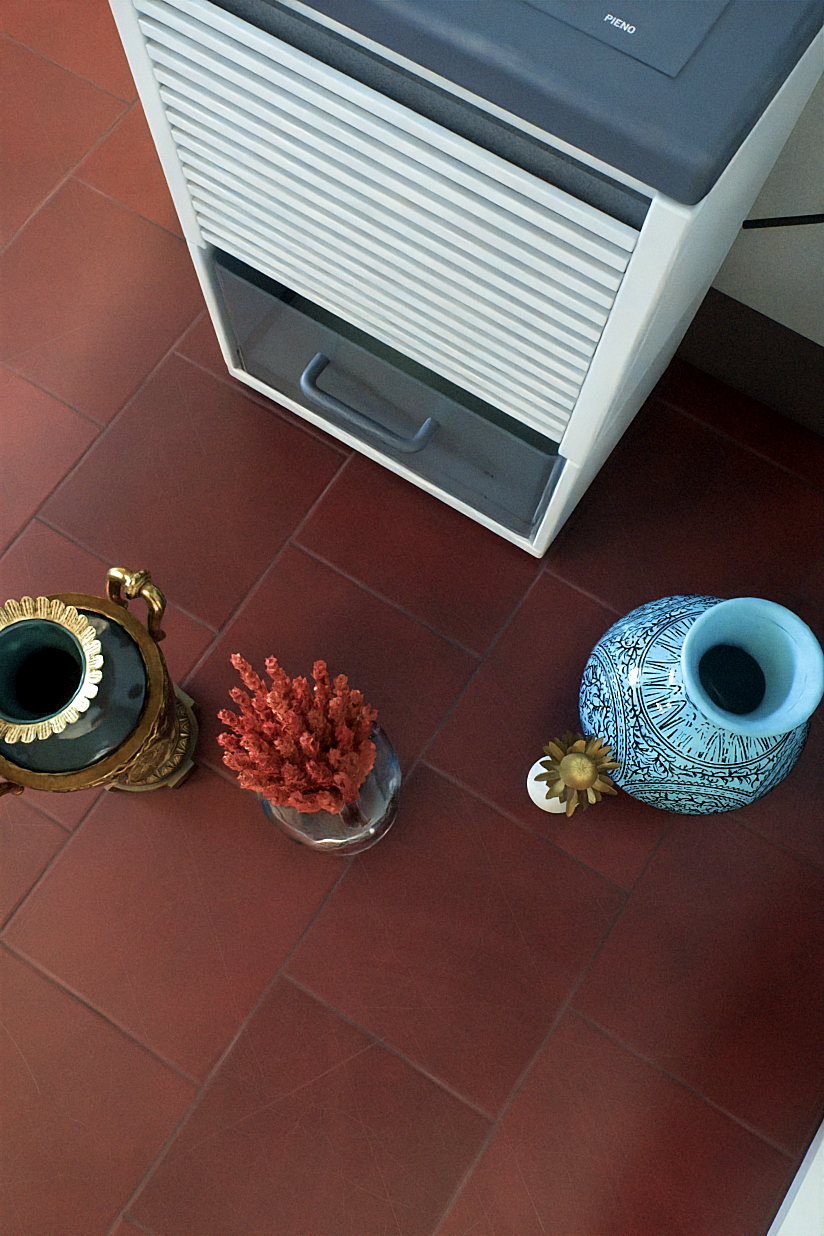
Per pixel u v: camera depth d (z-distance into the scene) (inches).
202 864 31.34
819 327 31.17
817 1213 22.33
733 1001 30.39
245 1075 29.67
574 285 19.74
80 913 30.89
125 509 34.62
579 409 23.73
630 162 16.14
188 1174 28.92
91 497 34.73
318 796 20.56
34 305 36.81
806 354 32.50
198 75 20.92
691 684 24.48
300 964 30.55
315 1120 29.35
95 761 23.74
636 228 18.07
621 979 30.53
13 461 35.07
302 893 31.13
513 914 31.02
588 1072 29.79
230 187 24.16
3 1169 28.90
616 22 16.03
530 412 25.23
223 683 32.95
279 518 34.59
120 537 34.33
